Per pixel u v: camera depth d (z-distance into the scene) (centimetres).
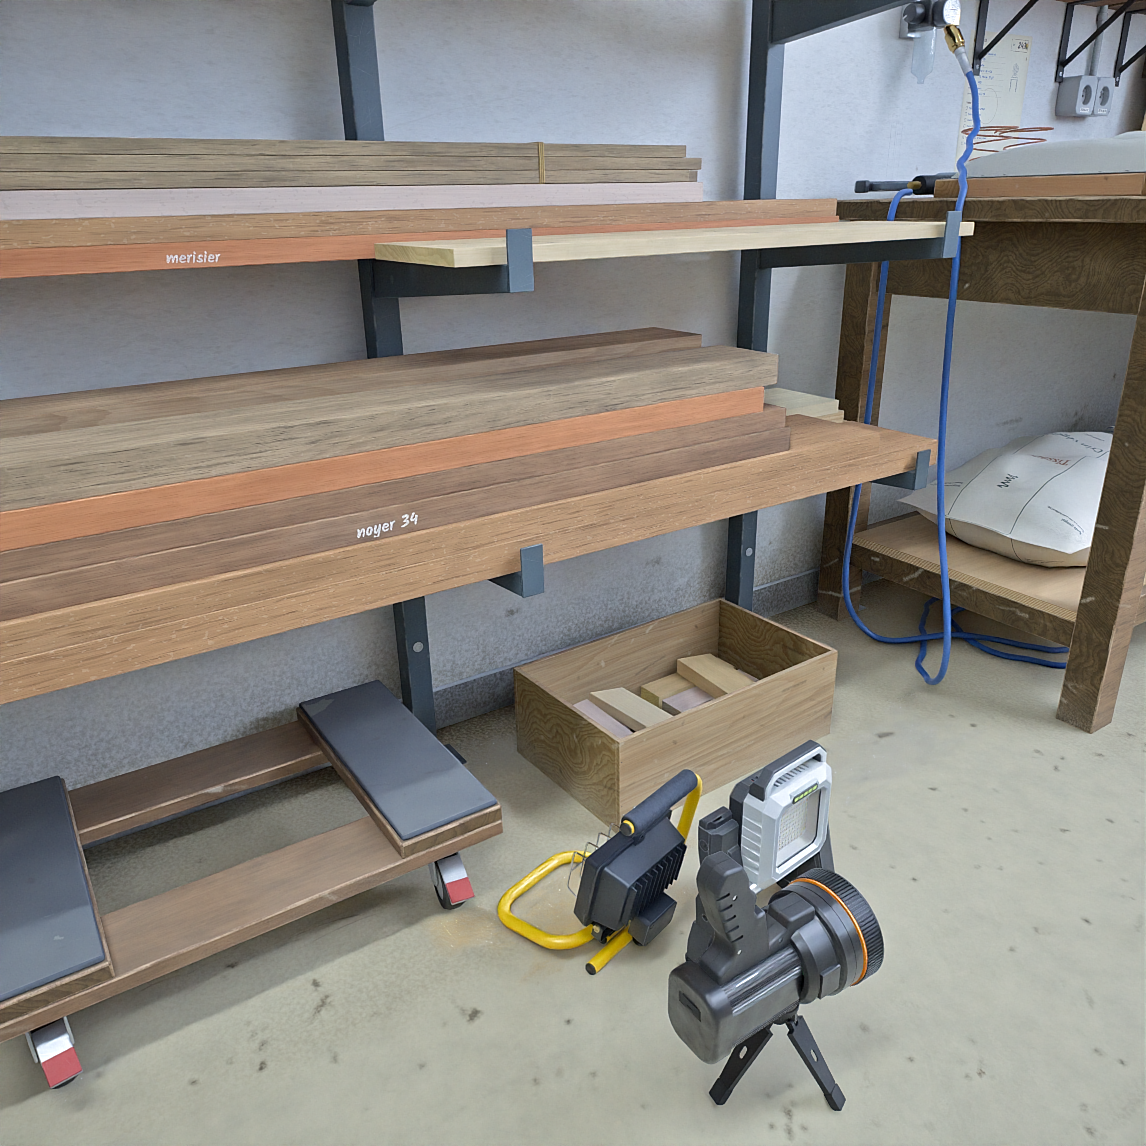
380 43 123.7
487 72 132.9
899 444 146.6
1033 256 148.1
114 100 109.4
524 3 132.8
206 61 113.3
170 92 112.2
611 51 142.6
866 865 127.6
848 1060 99.0
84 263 95.9
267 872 110.3
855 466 139.2
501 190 118.9
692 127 154.8
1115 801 139.8
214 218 101.6
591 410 111.9
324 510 96.2
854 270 176.0
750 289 165.6
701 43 150.9
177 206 99.2
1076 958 111.5
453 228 117.0
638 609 181.7
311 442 94.0
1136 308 137.0
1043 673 177.1
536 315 149.3
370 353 131.9
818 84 166.8
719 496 125.3
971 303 210.3
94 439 88.1
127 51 108.6
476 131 134.6
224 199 101.5
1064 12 197.6
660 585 183.1
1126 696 168.5
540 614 168.5
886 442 148.0
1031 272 148.9
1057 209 139.2
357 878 109.0
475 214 118.0
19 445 86.4
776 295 176.7
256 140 103.2
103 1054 101.6
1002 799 140.8
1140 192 132.9
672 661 170.5
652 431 117.7
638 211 131.3
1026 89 198.4
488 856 131.0
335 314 131.4
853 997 106.8
